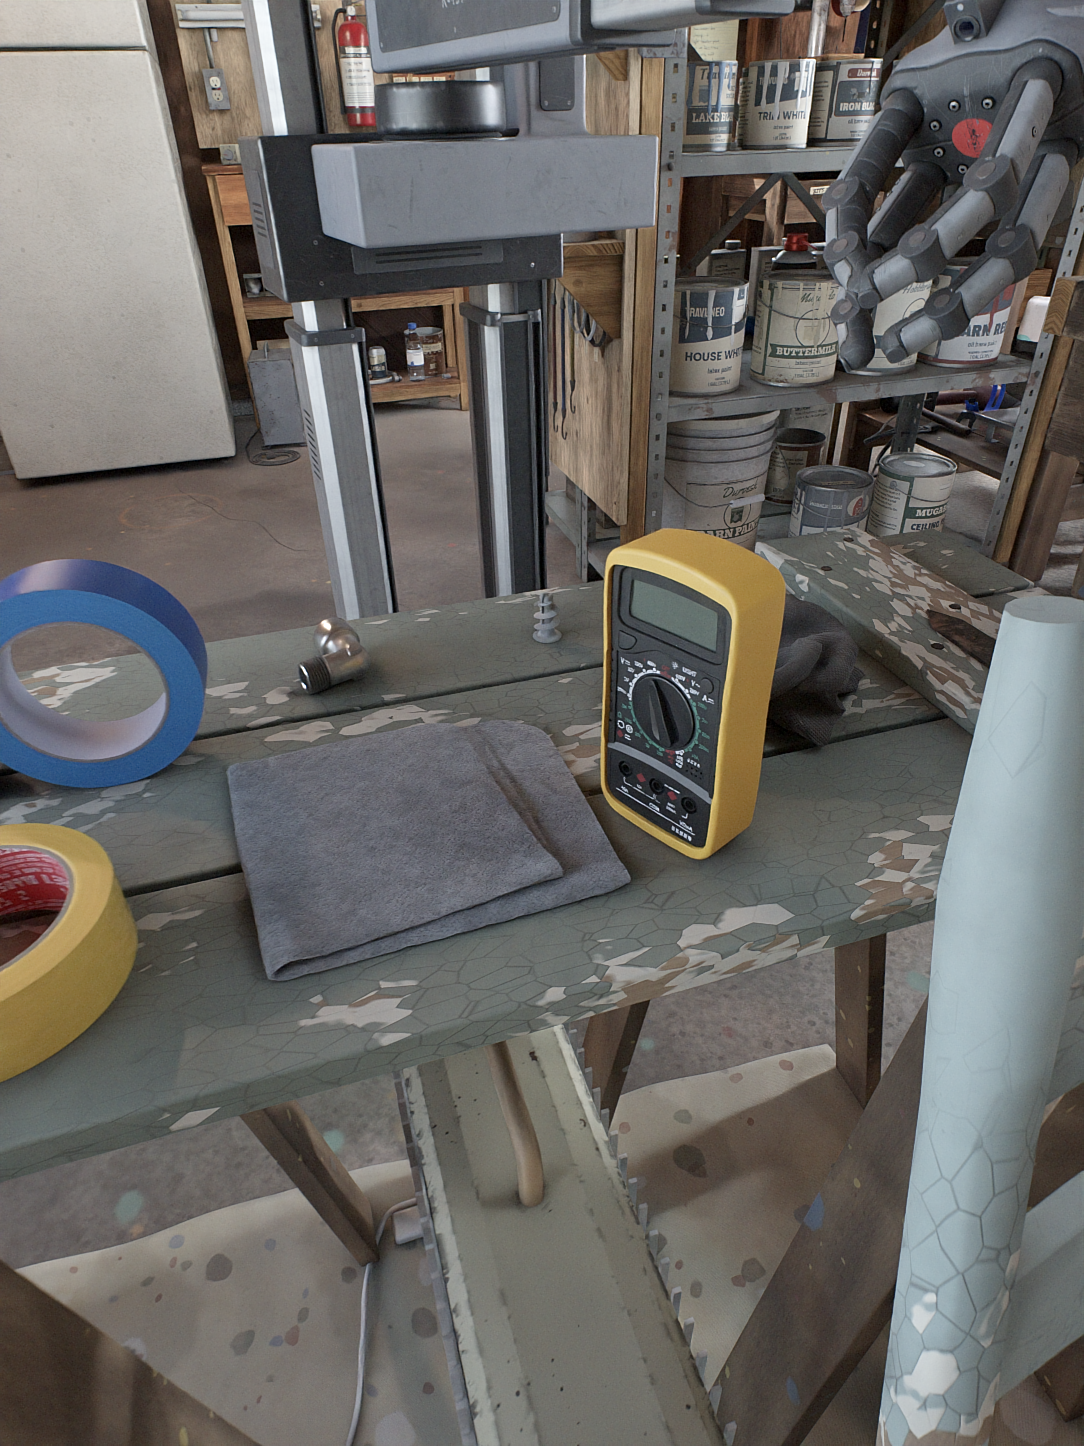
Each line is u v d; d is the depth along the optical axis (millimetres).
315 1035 332
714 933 370
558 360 1924
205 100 3100
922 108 405
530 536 1413
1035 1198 435
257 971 358
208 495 2863
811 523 1995
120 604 412
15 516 2747
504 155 923
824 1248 528
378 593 1353
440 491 2839
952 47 384
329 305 1132
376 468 1267
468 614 617
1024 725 165
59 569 419
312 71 1007
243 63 3077
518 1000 343
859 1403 797
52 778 451
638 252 1496
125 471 3092
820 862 403
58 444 2890
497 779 451
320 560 2404
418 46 879
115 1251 921
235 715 516
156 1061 324
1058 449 710
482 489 1409
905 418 2297
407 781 448
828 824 425
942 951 196
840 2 3180
